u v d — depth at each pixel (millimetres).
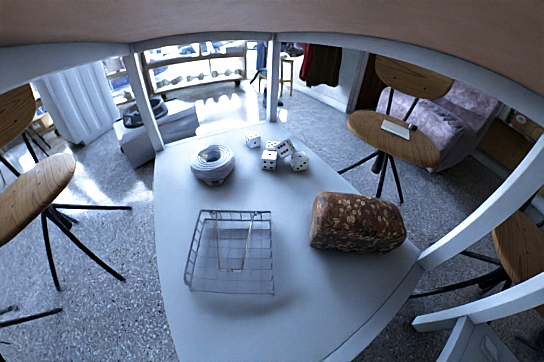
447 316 258
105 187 793
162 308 411
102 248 519
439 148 785
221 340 225
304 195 534
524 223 221
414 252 369
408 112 700
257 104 1886
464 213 753
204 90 2374
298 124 1521
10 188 210
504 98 133
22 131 249
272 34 635
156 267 521
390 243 322
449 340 183
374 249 353
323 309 282
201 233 395
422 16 92
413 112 925
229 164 562
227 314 267
